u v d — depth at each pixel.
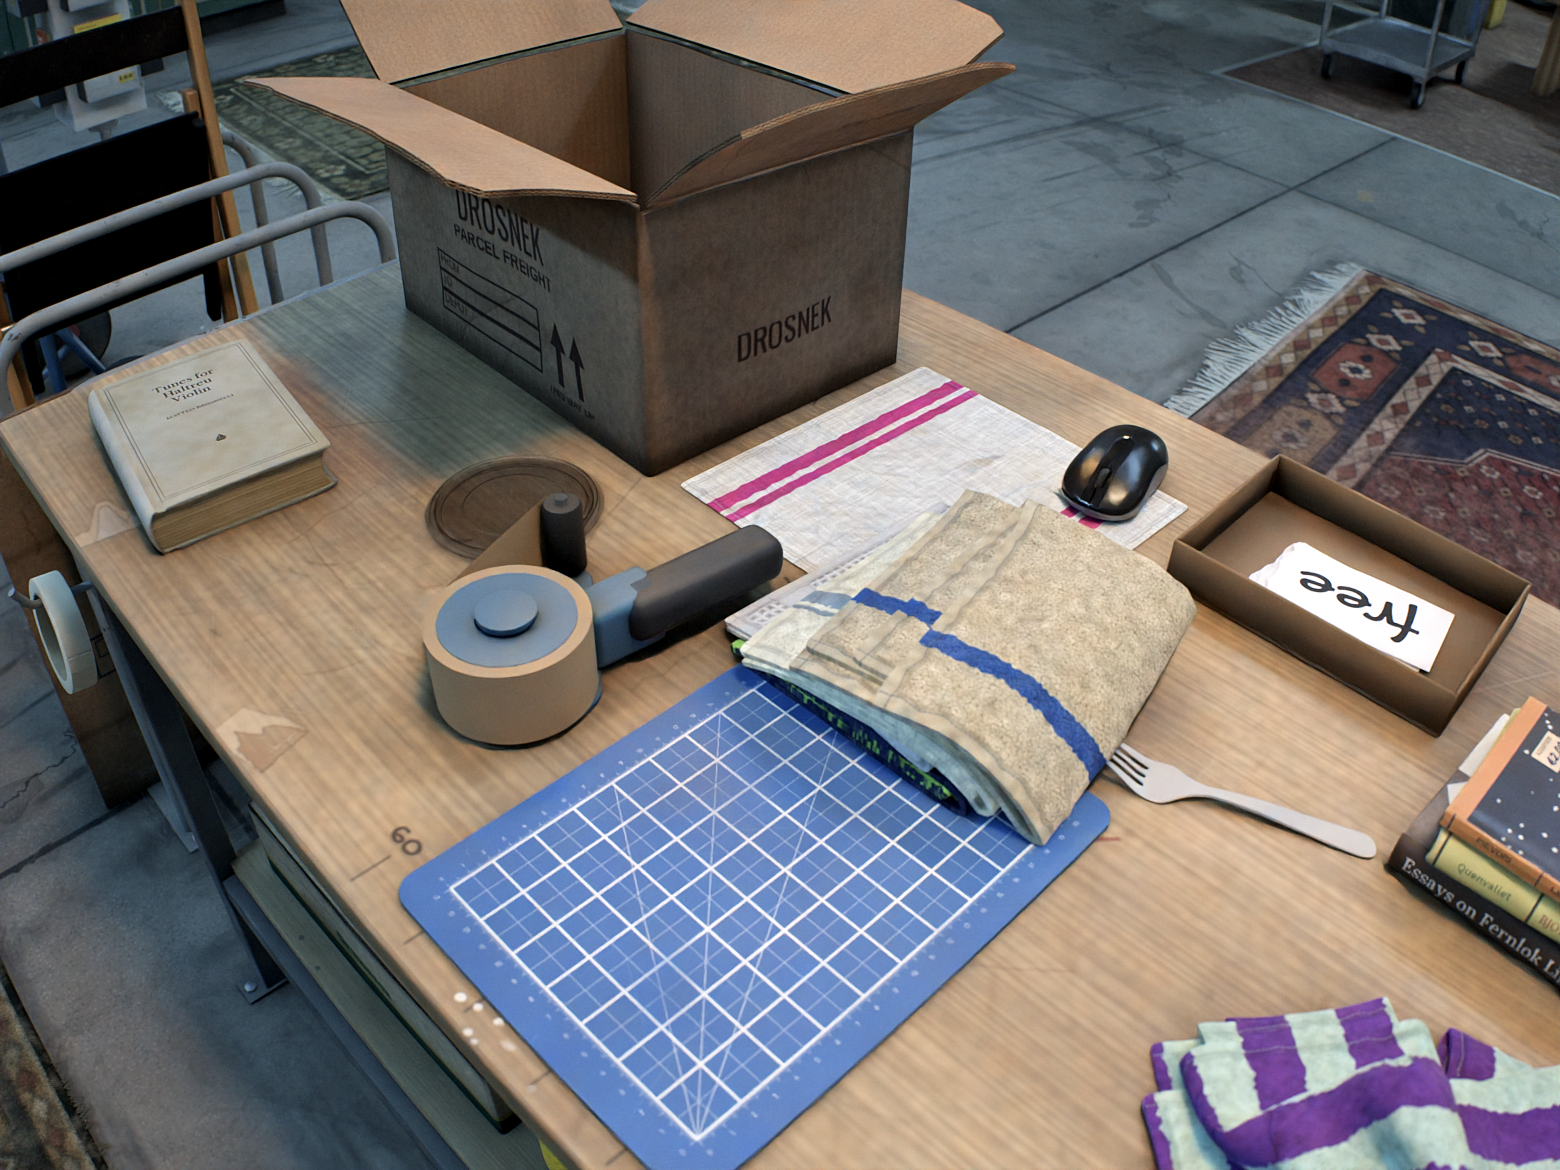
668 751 0.672
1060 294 2.802
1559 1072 0.494
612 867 0.610
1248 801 0.648
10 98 1.501
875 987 0.562
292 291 2.733
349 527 0.822
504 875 0.603
